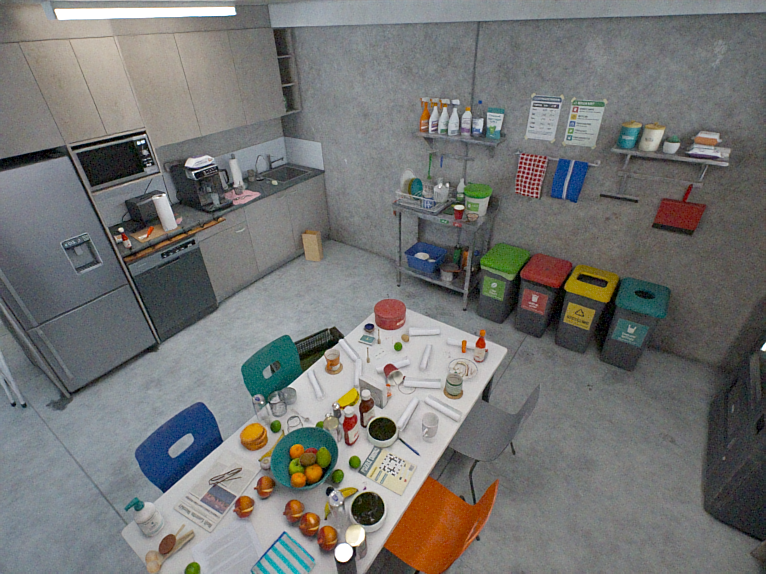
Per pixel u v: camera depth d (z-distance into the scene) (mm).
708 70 2319
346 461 1730
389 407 1960
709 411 2740
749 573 1956
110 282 2964
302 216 4523
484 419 2239
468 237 3839
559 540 2107
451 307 3811
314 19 3420
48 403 3002
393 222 4313
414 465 1698
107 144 2823
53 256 2618
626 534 2120
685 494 2282
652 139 2502
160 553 1453
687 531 2122
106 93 2719
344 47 3652
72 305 2801
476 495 2319
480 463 2483
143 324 3282
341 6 3217
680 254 2850
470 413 2273
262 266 4268
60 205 2564
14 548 2168
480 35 2939
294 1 3326
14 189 2355
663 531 2126
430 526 1783
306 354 3260
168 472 1885
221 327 3681
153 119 3138
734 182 2488
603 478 2376
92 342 2990
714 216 2630
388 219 4335
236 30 3453
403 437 1818
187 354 3396
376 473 1674
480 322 3612
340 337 3207
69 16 2194
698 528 2132
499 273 3300
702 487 2312
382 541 1461
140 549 1467
